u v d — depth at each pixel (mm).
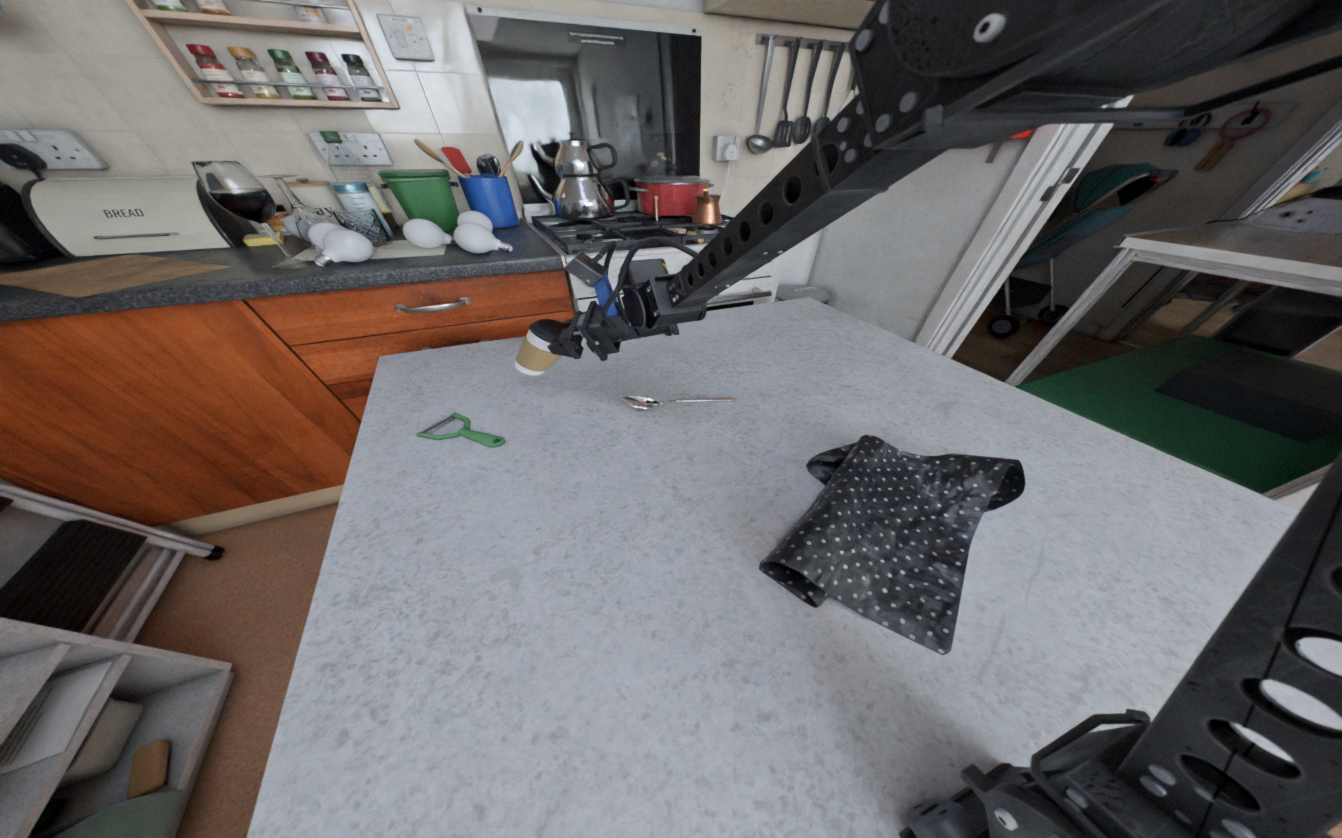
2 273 765
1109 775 150
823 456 530
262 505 1196
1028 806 160
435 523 449
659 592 383
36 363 723
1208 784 126
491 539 432
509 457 542
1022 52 93
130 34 809
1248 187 1769
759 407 646
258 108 941
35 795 535
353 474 513
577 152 1056
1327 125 1558
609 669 327
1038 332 2470
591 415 625
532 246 978
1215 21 92
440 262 850
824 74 1338
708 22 1129
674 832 251
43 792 540
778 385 704
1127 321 2255
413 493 487
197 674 807
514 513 462
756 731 293
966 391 691
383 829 251
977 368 2077
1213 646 113
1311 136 1594
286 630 959
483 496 483
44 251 845
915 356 801
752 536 437
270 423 965
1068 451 559
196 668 791
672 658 334
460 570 401
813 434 588
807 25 1221
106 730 705
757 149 1376
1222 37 98
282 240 996
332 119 997
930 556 414
